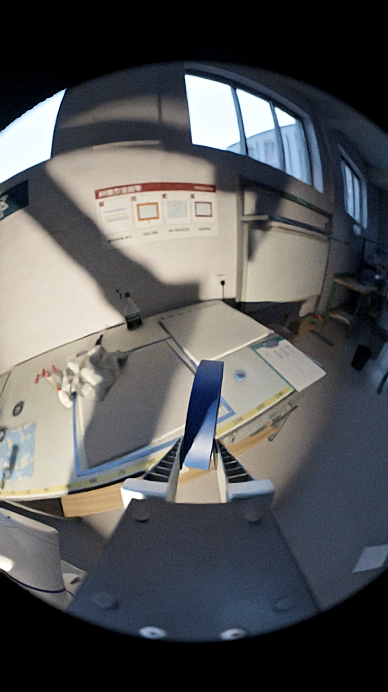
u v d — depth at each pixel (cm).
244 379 68.2
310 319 197.0
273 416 68.0
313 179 114.6
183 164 69.8
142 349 88.4
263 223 118.4
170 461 12.0
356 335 223.4
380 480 60.2
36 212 49.8
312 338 222.9
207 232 105.8
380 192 152.9
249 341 86.4
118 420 55.7
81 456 43.7
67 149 32.9
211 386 14.7
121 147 48.1
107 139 38.0
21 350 84.9
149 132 43.8
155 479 9.2
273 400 58.7
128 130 38.2
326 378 161.4
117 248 87.8
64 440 47.6
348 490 68.7
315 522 59.7
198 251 111.8
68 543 48.6
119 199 70.4
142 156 57.6
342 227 165.0
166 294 119.7
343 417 120.4
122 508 82.0
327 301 243.0
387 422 98.3
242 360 77.3
